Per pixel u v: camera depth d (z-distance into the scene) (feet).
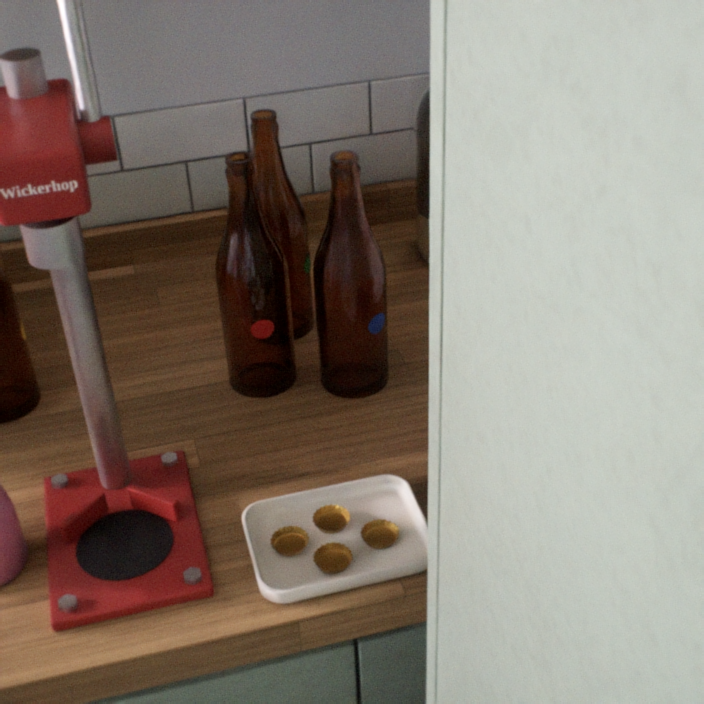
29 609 2.787
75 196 2.218
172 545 2.908
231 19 3.857
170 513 2.967
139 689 2.720
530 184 1.306
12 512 2.808
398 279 4.078
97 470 3.173
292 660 2.921
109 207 4.122
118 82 3.877
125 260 4.216
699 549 1.052
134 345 3.776
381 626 2.835
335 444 3.292
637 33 0.982
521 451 1.525
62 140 2.189
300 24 3.936
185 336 3.811
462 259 1.627
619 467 1.204
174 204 4.189
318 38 3.985
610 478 1.234
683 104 0.928
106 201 4.104
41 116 2.300
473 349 1.657
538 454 1.458
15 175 2.158
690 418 1.022
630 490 1.186
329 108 4.133
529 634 1.646
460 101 1.500
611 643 1.324
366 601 2.770
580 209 1.178
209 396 3.516
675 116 0.945
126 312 3.956
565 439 1.350
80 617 2.714
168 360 3.693
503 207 1.412
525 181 1.320
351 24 3.988
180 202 4.191
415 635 3.002
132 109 3.949
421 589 2.797
